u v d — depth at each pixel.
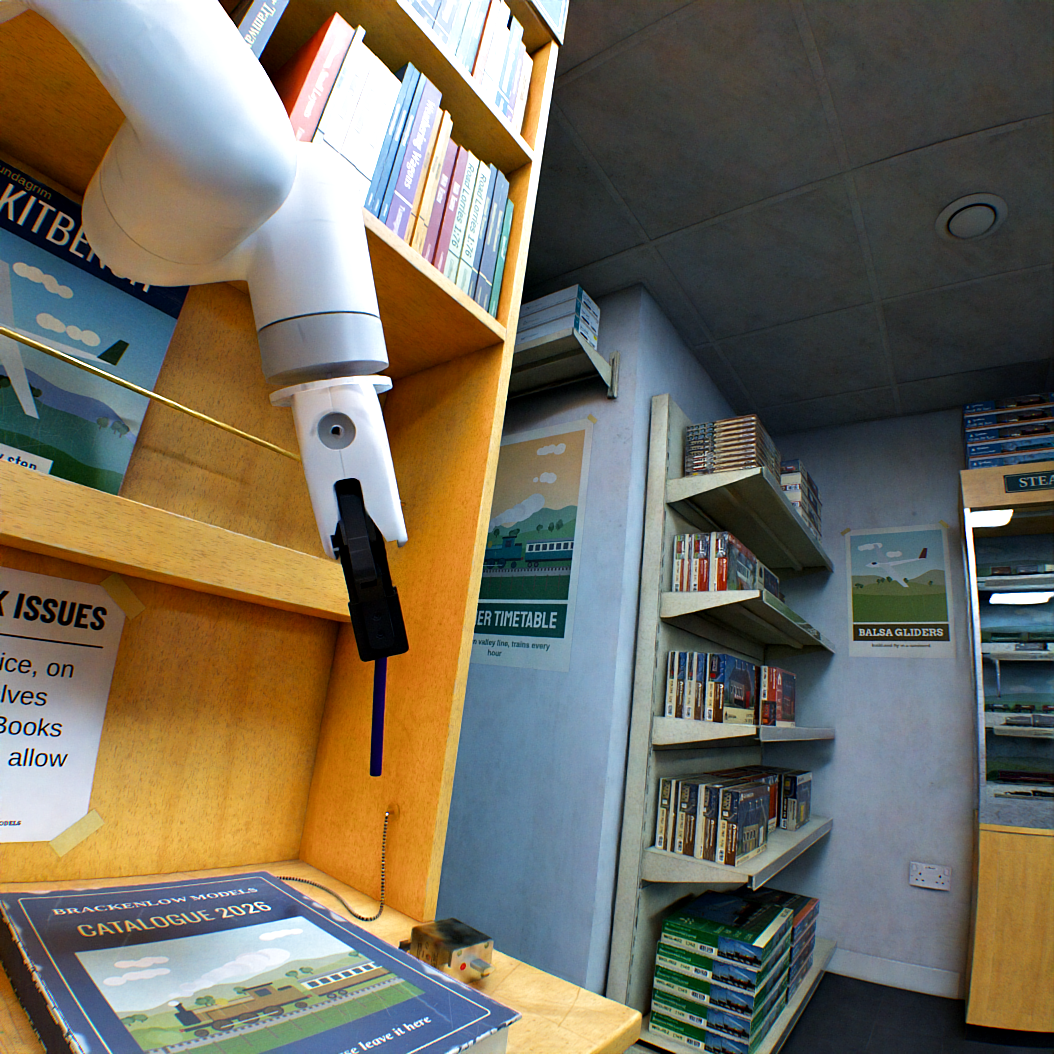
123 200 0.241
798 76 1.201
